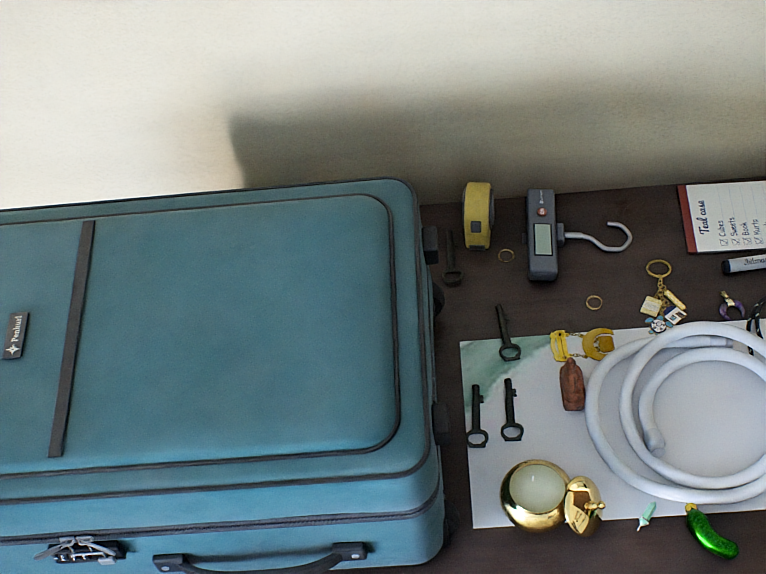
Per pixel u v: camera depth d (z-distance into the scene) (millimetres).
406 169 1527
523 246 1485
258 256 1220
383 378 1124
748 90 1421
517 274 1462
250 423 1110
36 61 1351
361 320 1162
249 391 1130
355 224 1229
